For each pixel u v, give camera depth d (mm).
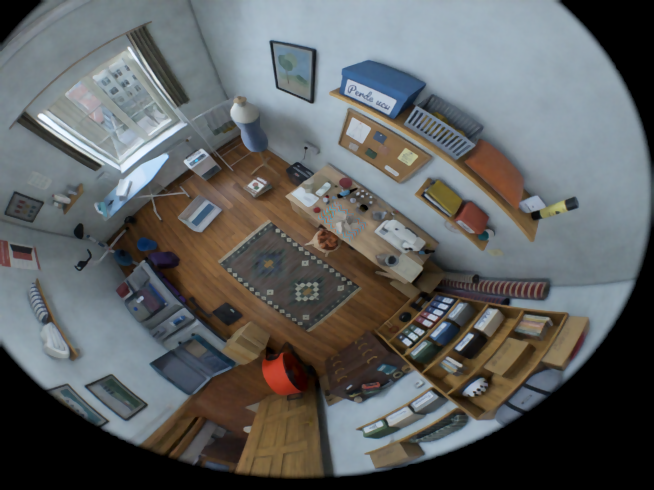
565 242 426
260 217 2493
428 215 1425
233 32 989
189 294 2045
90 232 1889
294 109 1531
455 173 911
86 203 1614
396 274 1497
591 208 236
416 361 1009
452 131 549
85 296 1113
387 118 714
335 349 1741
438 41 405
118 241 2305
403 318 1795
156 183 2372
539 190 503
